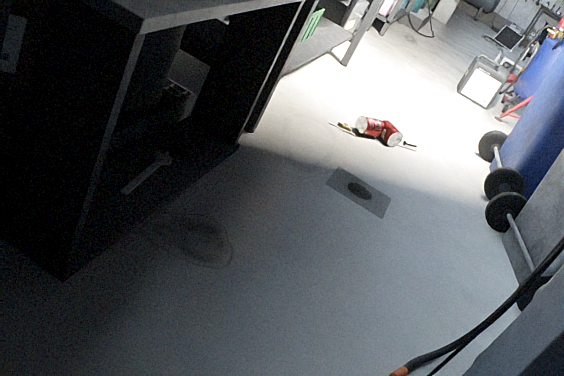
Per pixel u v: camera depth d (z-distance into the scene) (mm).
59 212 1076
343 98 2897
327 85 2953
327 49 2784
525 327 665
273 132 2188
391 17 4598
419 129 3056
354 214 1946
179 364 1113
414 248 1942
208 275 1367
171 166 1624
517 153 2691
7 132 1185
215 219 1565
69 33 909
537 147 2530
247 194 1743
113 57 897
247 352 1221
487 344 1660
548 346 581
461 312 1742
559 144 2487
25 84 1129
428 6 6132
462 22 8685
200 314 1251
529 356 608
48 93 973
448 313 1704
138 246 1337
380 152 2519
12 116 1166
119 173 1485
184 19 969
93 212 1315
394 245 1896
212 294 1320
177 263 1352
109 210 1348
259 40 1717
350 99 2935
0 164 1321
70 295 1124
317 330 1382
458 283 1882
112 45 889
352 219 1911
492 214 2347
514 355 647
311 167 2089
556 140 2483
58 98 969
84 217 1084
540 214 2114
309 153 2179
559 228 1952
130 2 873
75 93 952
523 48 10180
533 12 10106
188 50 2050
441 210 2308
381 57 4042
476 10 10459
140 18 842
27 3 1020
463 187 2643
